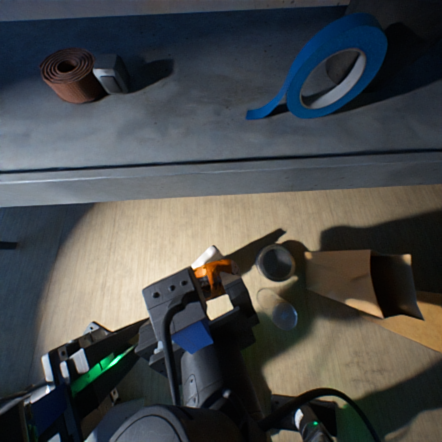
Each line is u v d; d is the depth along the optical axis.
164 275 0.565
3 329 0.522
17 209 0.643
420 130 0.223
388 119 0.229
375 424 0.446
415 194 0.643
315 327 0.514
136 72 0.263
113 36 0.291
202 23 0.299
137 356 0.200
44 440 0.164
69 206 0.644
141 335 0.165
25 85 0.257
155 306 0.119
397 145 0.217
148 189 0.187
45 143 0.224
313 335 0.508
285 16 0.303
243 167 0.158
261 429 0.093
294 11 0.307
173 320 0.118
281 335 0.509
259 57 0.270
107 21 0.304
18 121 0.236
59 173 0.158
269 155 0.214
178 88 0.252
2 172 0.211
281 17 0.302
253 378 0.478
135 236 0.606
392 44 0.183
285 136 0.223
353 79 0.185
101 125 0.232
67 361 0.176
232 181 0.178
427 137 0.220
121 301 0.542
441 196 0.639
